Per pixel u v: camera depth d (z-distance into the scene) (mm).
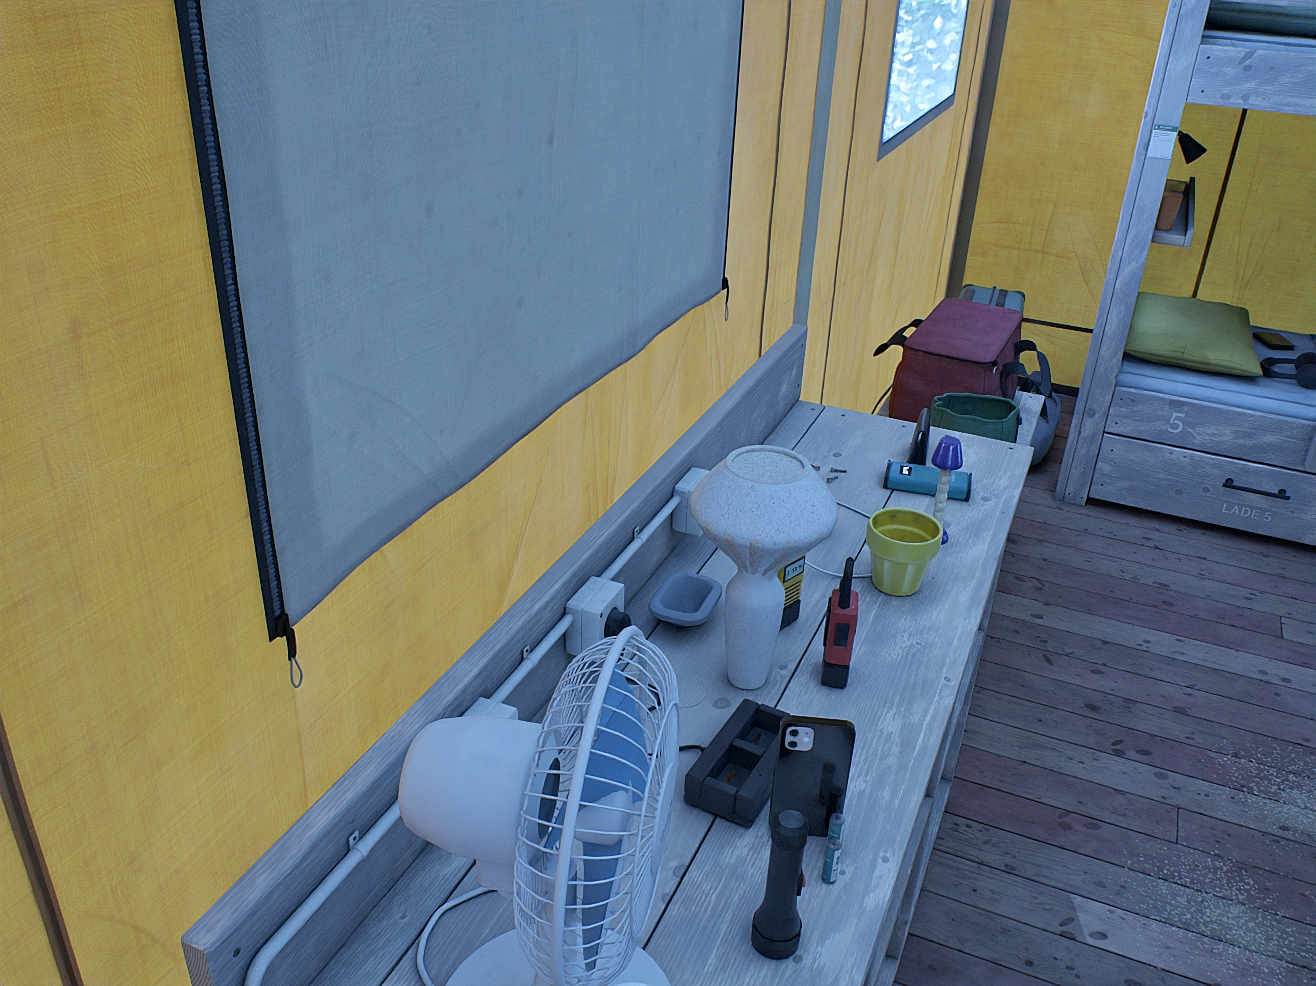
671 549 1644
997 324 3074
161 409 812
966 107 3908
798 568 1459
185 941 843
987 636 2994
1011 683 2818
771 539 1203
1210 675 2880
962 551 1690
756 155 1924
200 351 834
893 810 1204
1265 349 3750
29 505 724
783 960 1029
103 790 844
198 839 961
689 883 1105
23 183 668
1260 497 3428
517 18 1116
